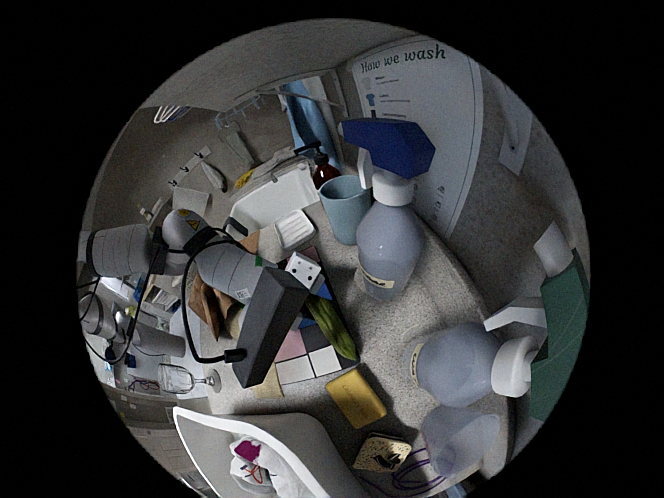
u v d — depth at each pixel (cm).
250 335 9.8
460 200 11.2
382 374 20.0
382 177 9.9
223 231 17.3
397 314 23.9
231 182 99.3
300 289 9.8
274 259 36.5
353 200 22.0
